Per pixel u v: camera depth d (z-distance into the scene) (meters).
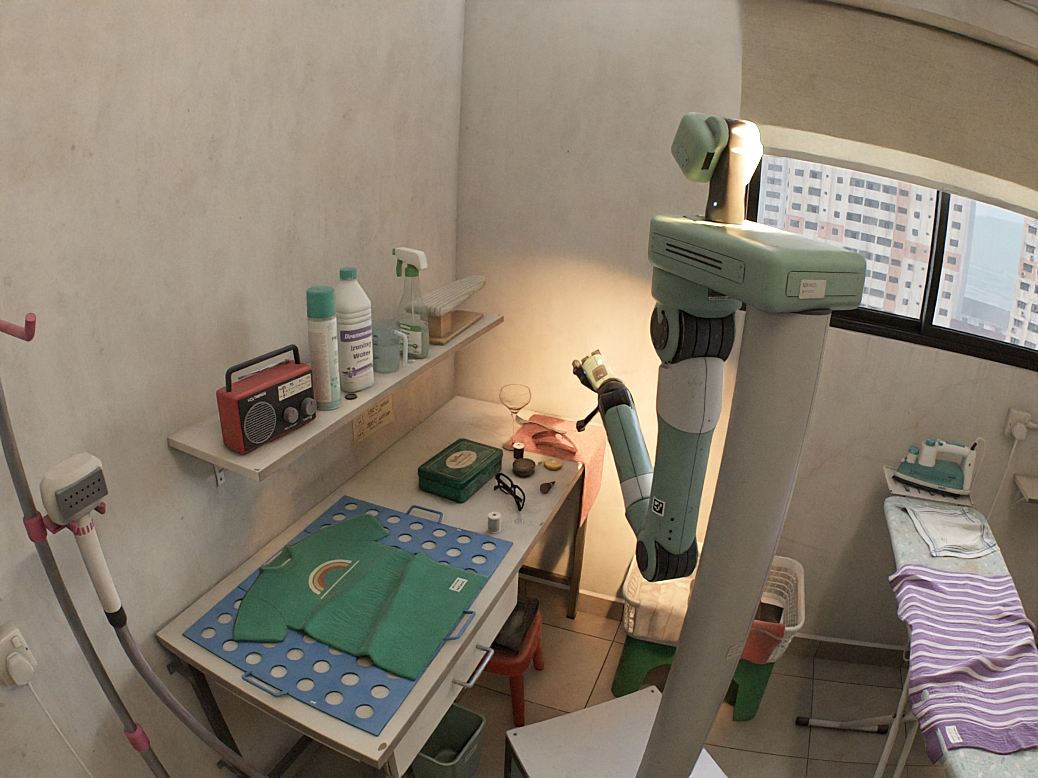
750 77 1.520
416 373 1.427
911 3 1.265
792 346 0.750
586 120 1.774
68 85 0.671
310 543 1.365
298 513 1.489
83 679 0.836
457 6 1.726
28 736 0.676
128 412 0.948
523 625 1.834
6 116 0.578
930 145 1.374
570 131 1.803
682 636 0.997
